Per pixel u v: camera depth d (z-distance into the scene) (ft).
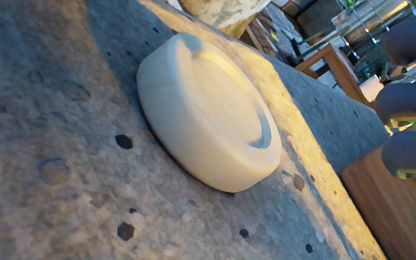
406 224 0.552
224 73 0.344
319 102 0.715
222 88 0.324
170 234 0.239
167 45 0.286
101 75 0.263
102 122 0.241
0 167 0.183
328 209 0.476
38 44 0.230
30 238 0.177
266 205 0.356
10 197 0.179
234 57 0.483
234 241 0.289
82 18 0.277
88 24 0.279
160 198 0.248
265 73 0.549
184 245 0.244
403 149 0.267
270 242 0.329
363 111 1.060
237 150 0.280
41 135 0.203
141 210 0.230
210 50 0.331
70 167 0.205
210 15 7.559
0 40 0.212
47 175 0.195
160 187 0.254
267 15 12.381
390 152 0.271
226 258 0.271
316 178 0.498
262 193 0.362
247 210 0.325
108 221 0.207
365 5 11.532
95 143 0.227
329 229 0.446
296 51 12.928
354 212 0.551
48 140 0.204
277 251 0.330
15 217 0.177
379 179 0.559
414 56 0.307
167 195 0.255
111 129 0.244
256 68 0.529
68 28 0.259
